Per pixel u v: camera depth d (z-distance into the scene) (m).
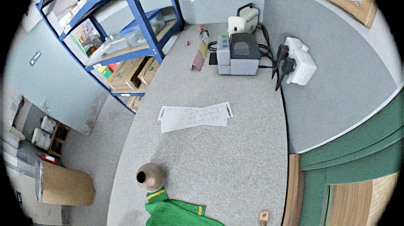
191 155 0.350
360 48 0.063
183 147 0.366
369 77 0.058
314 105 0.217
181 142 0.374
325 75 0.171
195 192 0.297
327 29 0.130
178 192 0.302
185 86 0.483
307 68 0.210
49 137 1.295
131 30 0.501
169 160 0.352
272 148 0.317
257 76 0.451
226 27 0.700
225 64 0.424
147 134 0.408
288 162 0.315
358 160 0.081
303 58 0.213
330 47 0.138
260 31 0.630
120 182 0.333
